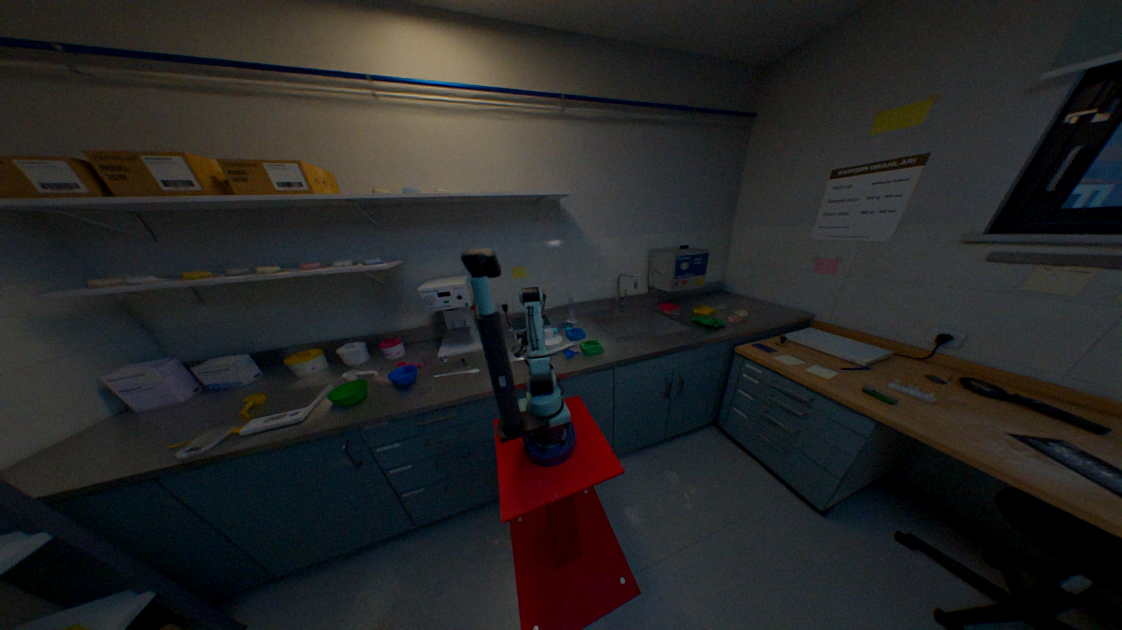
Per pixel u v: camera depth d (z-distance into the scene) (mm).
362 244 1125
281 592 945
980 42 823
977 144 861
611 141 1299
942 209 951
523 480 640
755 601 854
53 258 826
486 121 1101
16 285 753
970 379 886
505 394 552
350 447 823
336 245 1096
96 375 865
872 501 1126
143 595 669
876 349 1104
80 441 768
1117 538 619
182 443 727
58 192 685
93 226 863
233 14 793
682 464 1349
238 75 841
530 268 1415
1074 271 754
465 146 1111
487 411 946
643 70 1223
